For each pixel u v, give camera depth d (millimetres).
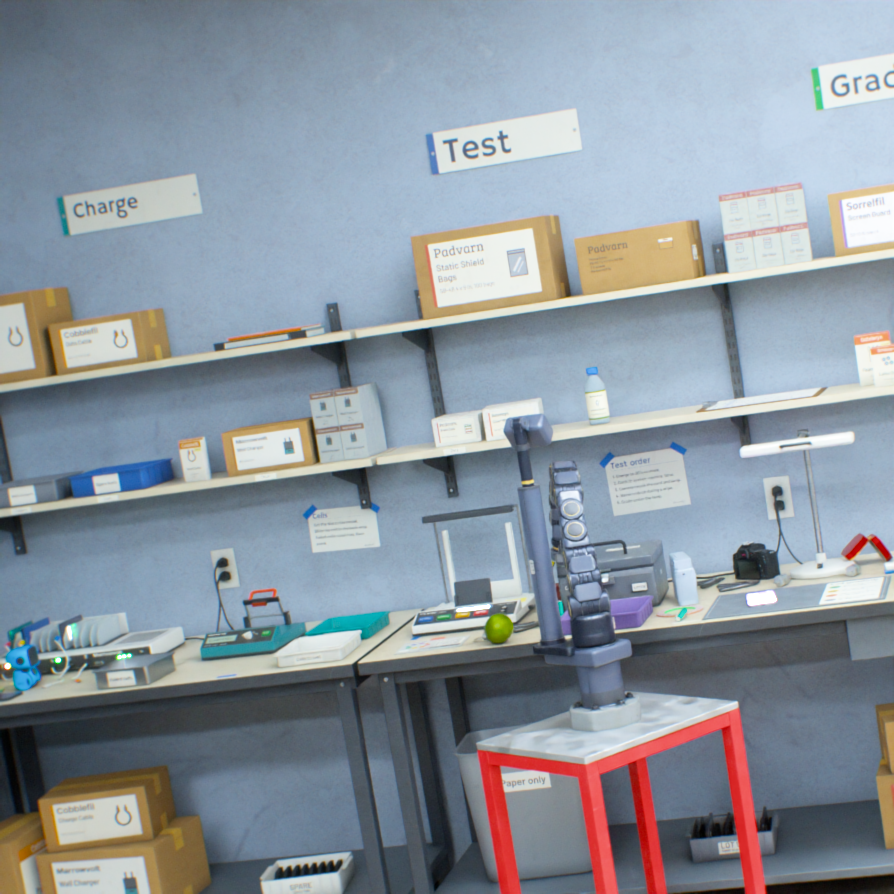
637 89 5328
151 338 5501
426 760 5643
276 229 5570
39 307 5482
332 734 5778
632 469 5493
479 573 5621
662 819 5638
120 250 5663
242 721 5823
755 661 5517
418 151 5462
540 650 4593
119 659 5269
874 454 5367
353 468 5561
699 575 5468
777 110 5270
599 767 4333
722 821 5316
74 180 5655
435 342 5538
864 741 5497
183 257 5632
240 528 5730
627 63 5322
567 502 4616
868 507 5393
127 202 5631
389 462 5327
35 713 5206
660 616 4940
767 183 5305
